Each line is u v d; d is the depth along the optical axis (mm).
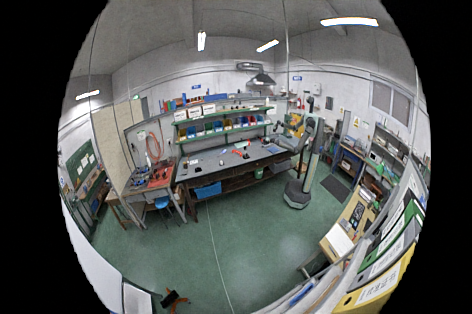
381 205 429
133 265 671
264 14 1914
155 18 973
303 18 1664
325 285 307
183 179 1279
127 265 595
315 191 2044
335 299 112
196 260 1128
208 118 1754
